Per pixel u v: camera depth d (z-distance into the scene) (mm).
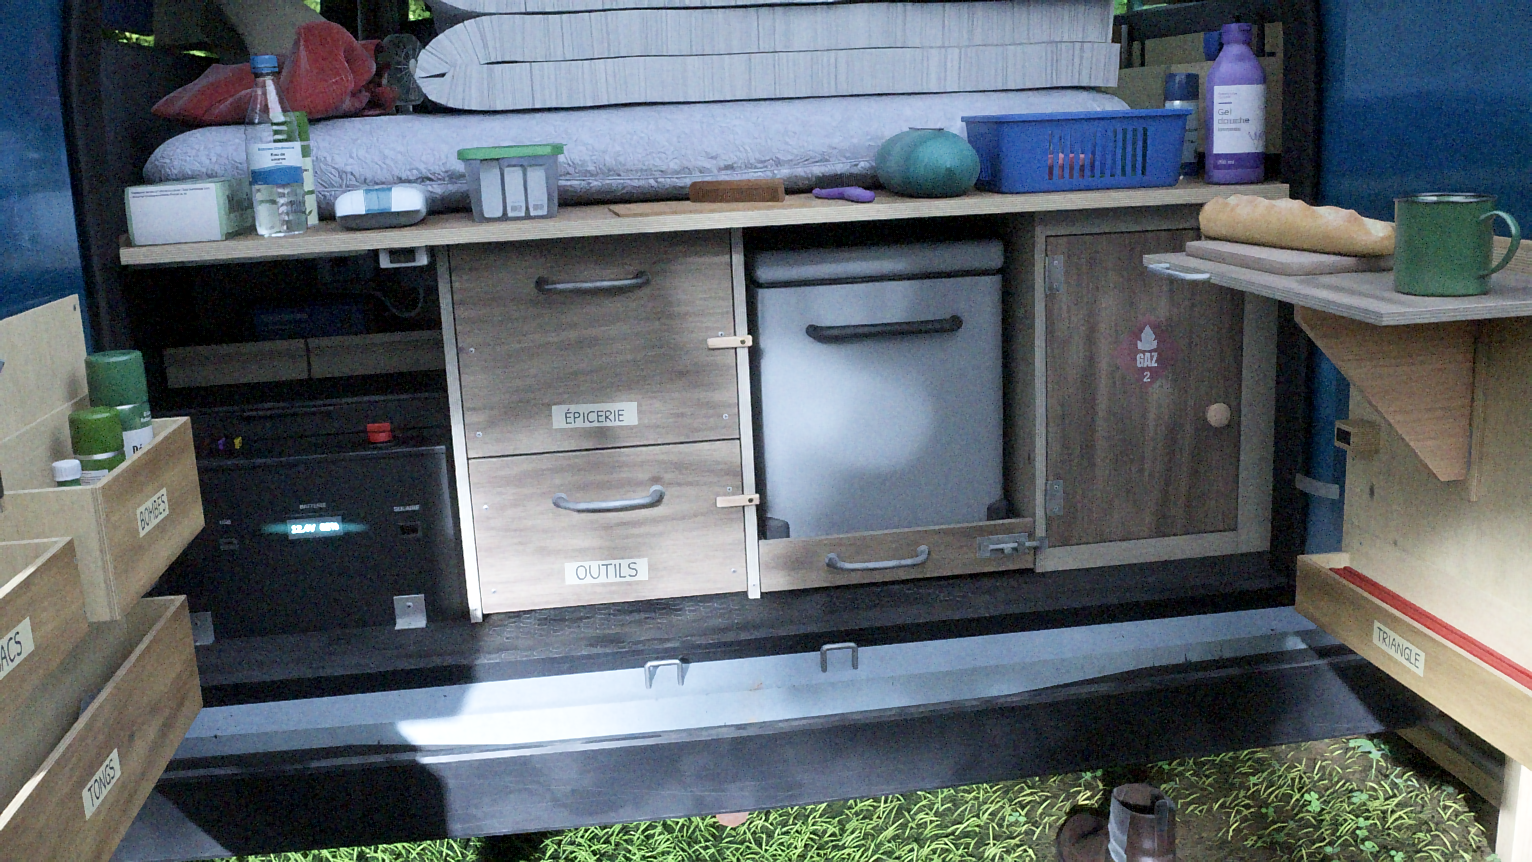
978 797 2305
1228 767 2361
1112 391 1920
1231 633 1819
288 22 2231
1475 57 1382
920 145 1752
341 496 1824
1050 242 1863
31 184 1351
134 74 2008
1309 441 1847
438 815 1674
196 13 2565
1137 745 1786
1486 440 1390
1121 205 1752
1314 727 1823
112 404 1363
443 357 2135
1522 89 1318
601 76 1951
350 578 1849
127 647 1481
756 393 1951
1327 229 1346
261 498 1810
